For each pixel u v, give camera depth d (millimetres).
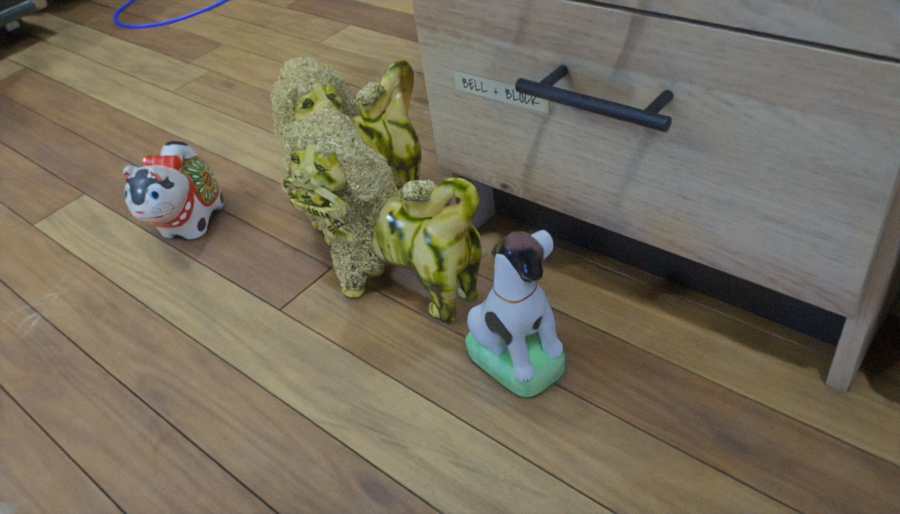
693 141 592
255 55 1363
